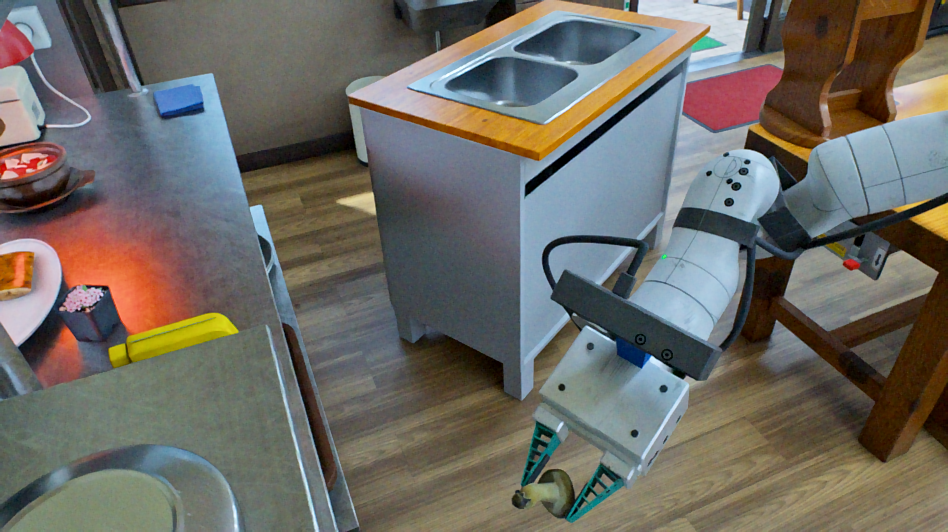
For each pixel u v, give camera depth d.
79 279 1.002
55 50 1.523
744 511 1.656
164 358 0.333
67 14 1.592
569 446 1.837
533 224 1.673
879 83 1.672
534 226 1.681
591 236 0.523
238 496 0.267
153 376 0.324
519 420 1.917
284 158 3.233
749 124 3.358
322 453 1.036
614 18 2.143
